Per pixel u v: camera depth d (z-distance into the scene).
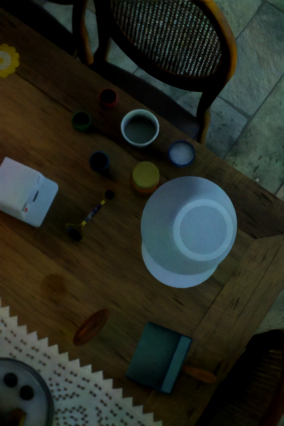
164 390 1.433
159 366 1.483
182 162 1.595
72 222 1.538
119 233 1.552
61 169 1.567
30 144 1.569
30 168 1.462
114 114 1.625
